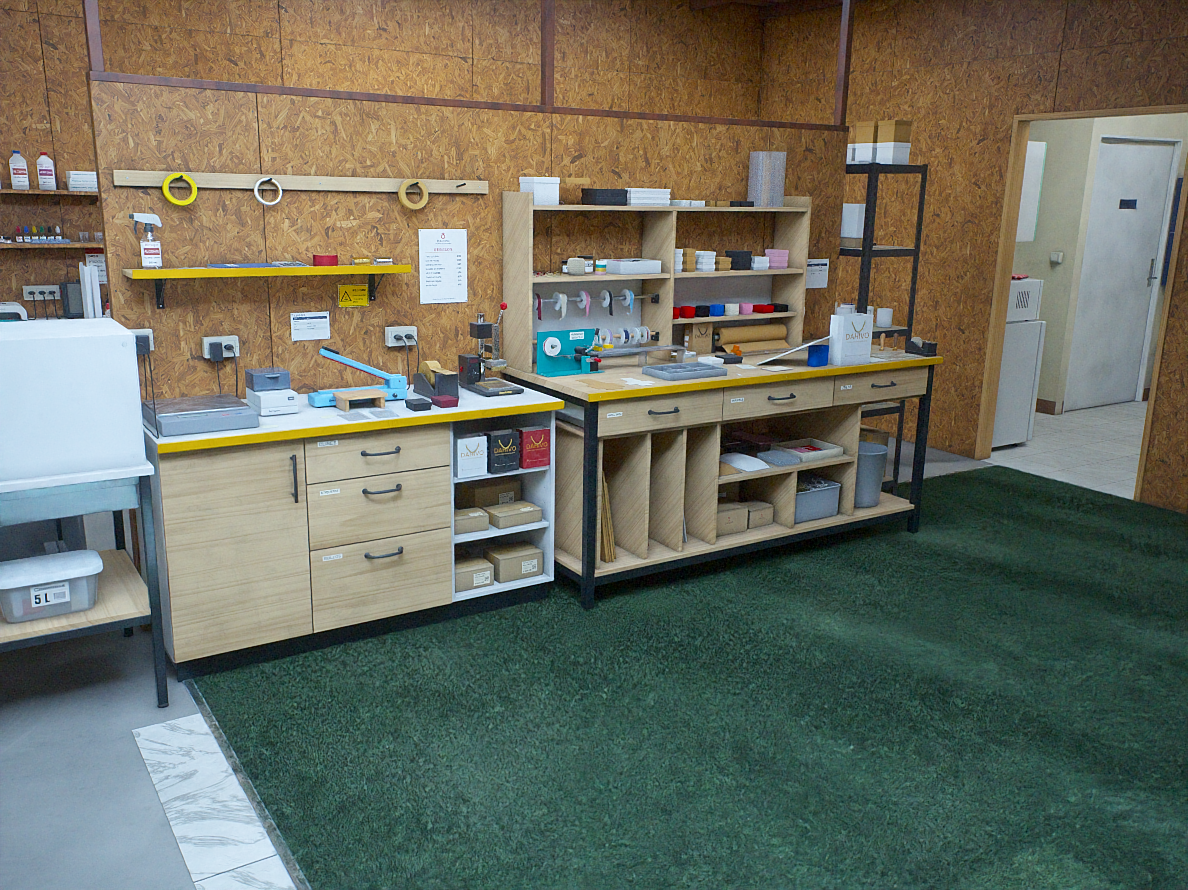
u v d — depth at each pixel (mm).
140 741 3142
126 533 4978
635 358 4738
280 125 3788
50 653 3718
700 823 2786
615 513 4436
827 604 4264
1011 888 2563
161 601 3531
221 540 3441
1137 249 8280
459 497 4292
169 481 3311
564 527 4347
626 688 3524
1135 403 8616
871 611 4220
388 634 3908
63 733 3189
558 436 4302
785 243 5105
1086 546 5068
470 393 4116
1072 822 2830
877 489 5069
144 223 3614
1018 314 6738
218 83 3646
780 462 4742
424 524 3837
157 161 3595
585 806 2851
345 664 3652
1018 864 2654
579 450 4173
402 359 4235
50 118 5501
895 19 6847
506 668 3642
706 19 7572
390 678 3560
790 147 5112
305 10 6062
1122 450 7007
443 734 3201
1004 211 6314
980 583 4536
